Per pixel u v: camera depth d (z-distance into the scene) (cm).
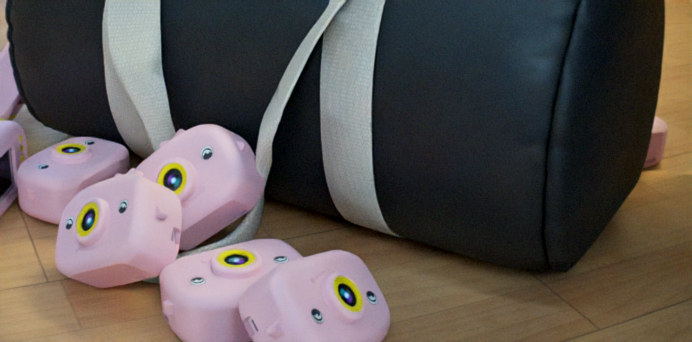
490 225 63.3
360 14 64.7
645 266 69.5
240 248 63.8
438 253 72.0
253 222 71.0
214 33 70.7
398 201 66.8
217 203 66.0
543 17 59.3
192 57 72.0
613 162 65.8
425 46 62.4
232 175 65.9
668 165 85.5
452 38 61.6
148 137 78.3
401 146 64.3
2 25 124.0
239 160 66.5
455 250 68.3
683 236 73.4
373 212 69.2
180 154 68.2
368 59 64.2
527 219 61.9
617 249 72.0
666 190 80.9
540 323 63.2
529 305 65.3
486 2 61.1
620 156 67.2
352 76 64.9
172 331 62.8
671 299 65.2
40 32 80.4
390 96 63.8
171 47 73.0
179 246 68.6
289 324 54.2
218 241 69.9
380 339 58.3
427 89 62.2
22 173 75.4
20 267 69.8
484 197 62.2
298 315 54.3
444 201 64.2
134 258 61.9
